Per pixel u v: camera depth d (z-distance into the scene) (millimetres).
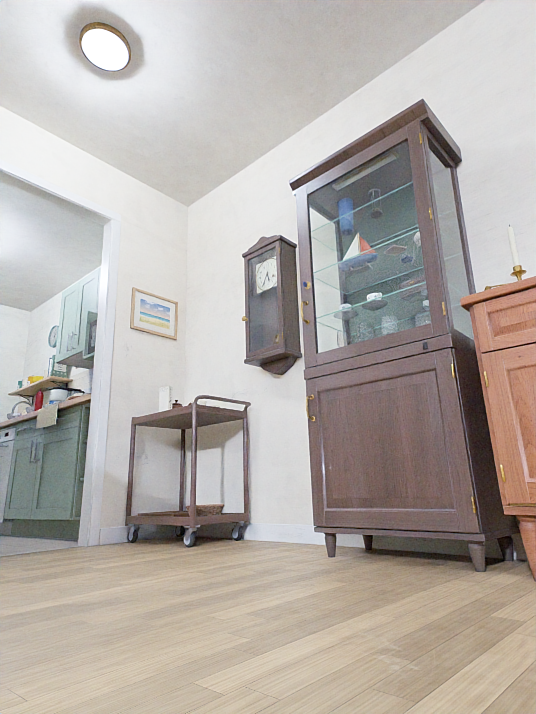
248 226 3197
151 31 2368
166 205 3602
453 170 2153
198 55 2496
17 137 2827
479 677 681
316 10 2290
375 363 1840
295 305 2713
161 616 1054
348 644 827
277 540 2503
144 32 2373
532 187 1961
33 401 5183
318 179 2251
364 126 2650
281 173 3064
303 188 2310
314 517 1902
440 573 1482
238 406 2926
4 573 1786
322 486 1903
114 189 3269
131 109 2824
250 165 3309
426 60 2448
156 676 712
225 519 2499
